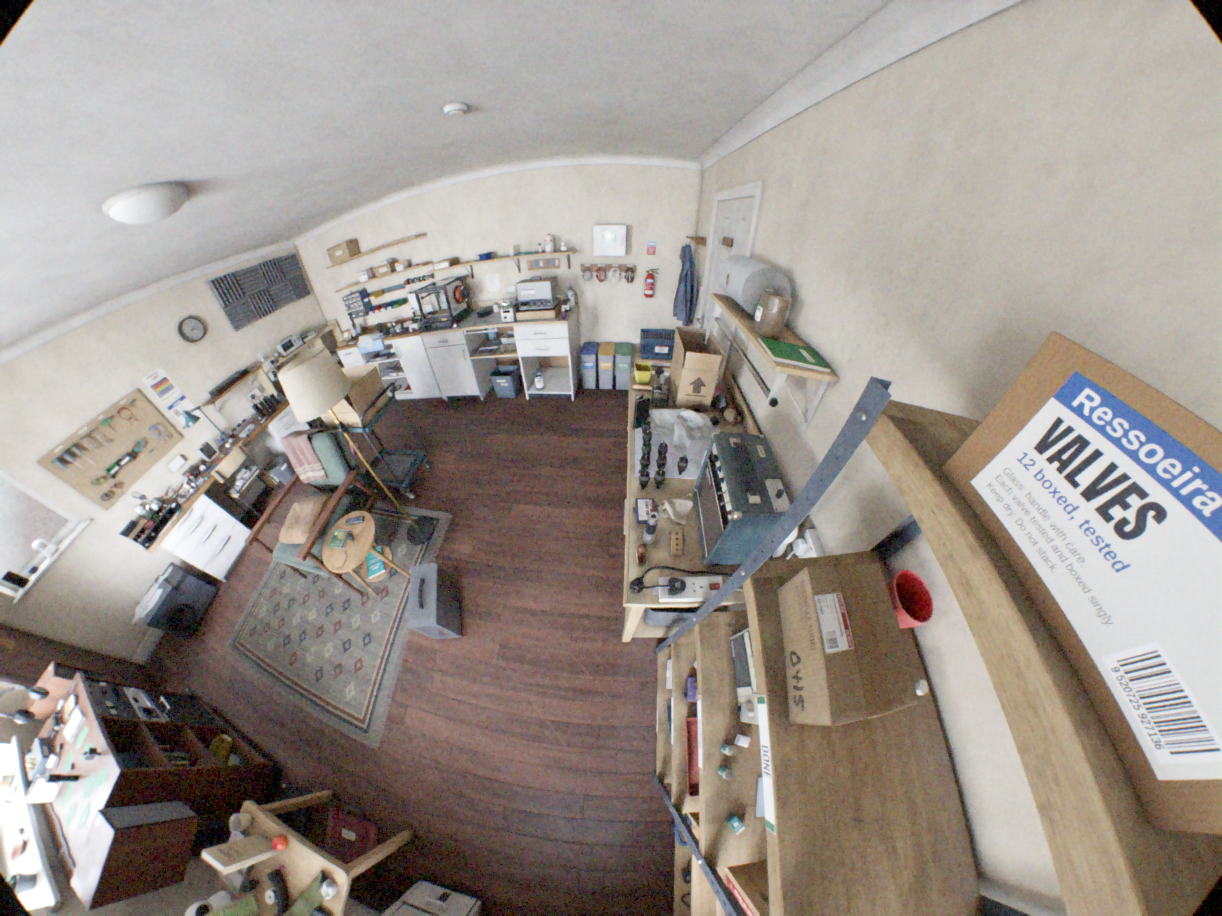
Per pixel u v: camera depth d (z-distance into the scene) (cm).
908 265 36.8
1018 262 15.5
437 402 306.8
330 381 91.5
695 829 54.1
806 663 30.4
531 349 258.2
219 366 138.4
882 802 16.5
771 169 80.6
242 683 79.4
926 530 14.6
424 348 258.6
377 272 220.3
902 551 43.0
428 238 216.7
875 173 36.2
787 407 99.9
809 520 82.2
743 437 83.7
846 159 42.8
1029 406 7.8
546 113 85.0
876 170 35.5
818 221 63.2
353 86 31.7
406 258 228.9
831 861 12.8
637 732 107.7
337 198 124.7
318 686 97.0
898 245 37.7
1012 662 5.9
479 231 218.2
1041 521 7.0
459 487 219.2
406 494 202.5
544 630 147.4
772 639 38.9
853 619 30.1
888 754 21.2
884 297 46.0
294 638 112.4
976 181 16.6
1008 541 9.0
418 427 274.3
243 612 111.8
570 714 114.1
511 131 102.2
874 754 21.9
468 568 171.3
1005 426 9.5
